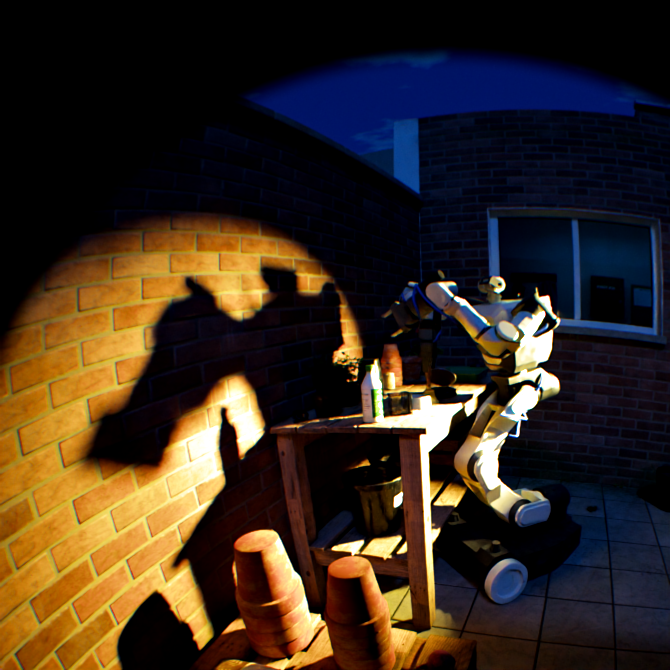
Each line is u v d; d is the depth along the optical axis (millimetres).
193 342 1091
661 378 2706
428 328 1618
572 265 4022
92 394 778
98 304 706
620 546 2349
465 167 2325
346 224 1752
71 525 772
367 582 1051
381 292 2275
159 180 704
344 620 1055
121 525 941
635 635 1682
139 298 833
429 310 1377
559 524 2182
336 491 2139
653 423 2869
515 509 2033
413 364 2397
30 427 607
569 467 3198
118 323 794
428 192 2484
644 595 1925
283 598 1159
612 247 3790
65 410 703
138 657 1005
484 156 2249
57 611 731
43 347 587
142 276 816
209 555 1314
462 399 1841
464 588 2044
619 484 3143
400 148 2329
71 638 769
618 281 3844
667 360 2635
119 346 822
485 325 1323
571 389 2935
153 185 695
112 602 919
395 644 1280
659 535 2447
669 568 2120
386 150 10277
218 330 1182
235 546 1120
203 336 1125
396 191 2163
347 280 1896
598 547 2348
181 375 1075
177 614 1177
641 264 3786
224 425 1313
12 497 584
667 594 1918
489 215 2518
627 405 2870
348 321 1989
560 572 2139
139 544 1013
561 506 2173
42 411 633
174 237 866
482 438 1817
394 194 2153
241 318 1275
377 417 1476
